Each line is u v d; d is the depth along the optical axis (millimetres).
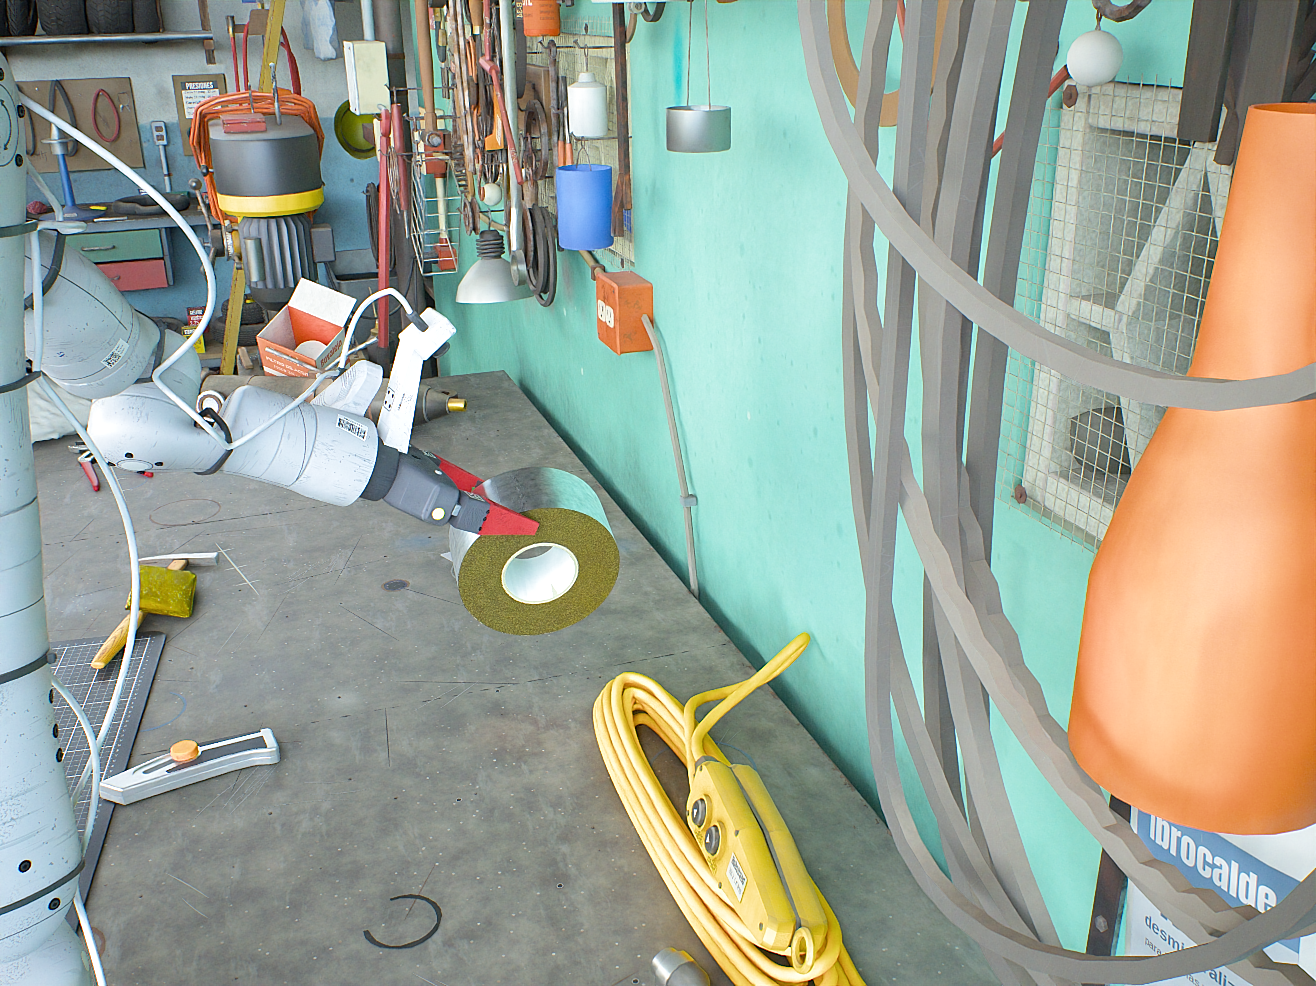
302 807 1238
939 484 627
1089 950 949
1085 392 922
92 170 5599
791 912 956
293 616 1621
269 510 1958
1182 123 552
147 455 855
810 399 1298
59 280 722
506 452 2191
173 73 5568
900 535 1154
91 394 799
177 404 866
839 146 550
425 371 3681
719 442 1573
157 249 5284
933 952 1039
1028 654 981
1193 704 500
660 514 1853
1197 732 503
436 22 2106
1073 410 924
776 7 1243
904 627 1172
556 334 2309
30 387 2246
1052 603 941
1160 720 512
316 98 5810
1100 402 930
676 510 1778
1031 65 596
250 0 5105
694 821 1097
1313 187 445
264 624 1601
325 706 1414
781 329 1343
